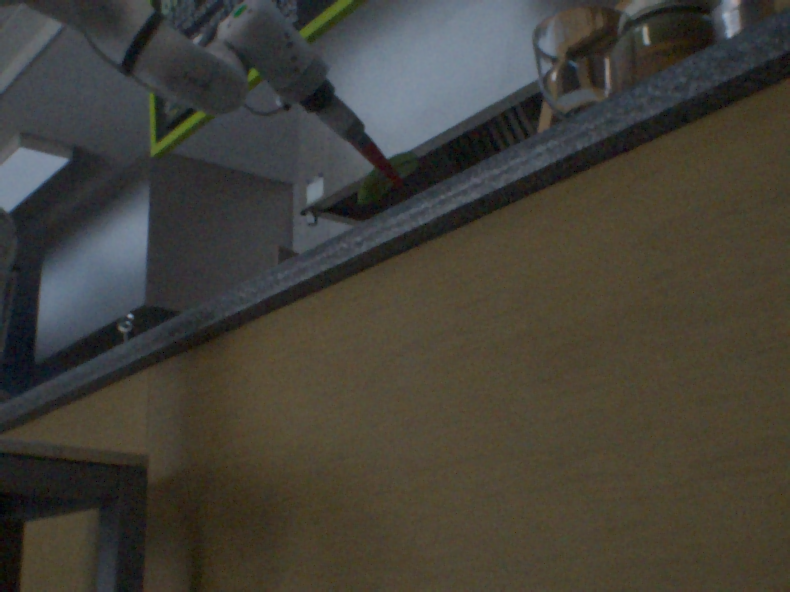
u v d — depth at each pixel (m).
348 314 1.093
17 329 8.817
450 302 0.973
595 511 0.802
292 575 1.092
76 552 1.508
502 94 3.507
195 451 1.292
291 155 5.859
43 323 6.506
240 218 5.950
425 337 0.992
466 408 0.932
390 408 1.014
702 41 0.964
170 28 1.323
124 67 1.340
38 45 4.823
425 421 0.971
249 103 5.292
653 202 0.809
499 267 0.930
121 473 1.237
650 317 0.793
